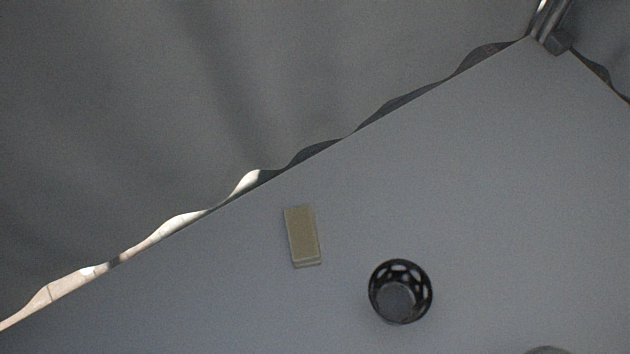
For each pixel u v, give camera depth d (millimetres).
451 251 634
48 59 376
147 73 433
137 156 530
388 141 715
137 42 404
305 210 660
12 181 458
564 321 582
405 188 679
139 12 388
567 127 695
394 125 726
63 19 349
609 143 678
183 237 681
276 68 533
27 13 335
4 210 484
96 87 418
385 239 650
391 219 661
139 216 636
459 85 745
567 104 712
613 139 680
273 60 518
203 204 678
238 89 525
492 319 592
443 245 638
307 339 603
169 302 642
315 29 506
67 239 582
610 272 602
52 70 387
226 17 426
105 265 1644
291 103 608
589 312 584
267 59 508
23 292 643
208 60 479
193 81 493
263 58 501
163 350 615
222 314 628
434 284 617
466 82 746
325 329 606
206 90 518
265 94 546
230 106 557
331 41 527
